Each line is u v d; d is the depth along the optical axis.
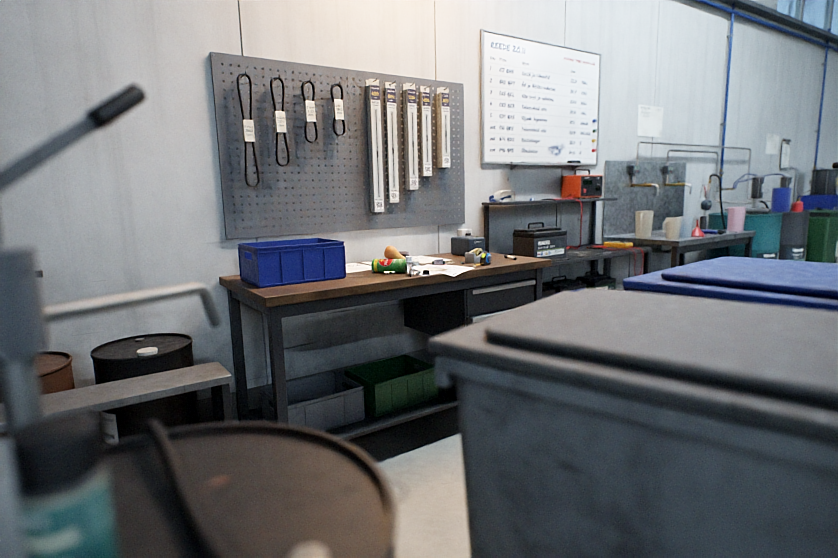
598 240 4.156
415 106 2.942
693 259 5.025
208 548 0.551
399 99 2.943
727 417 0.654
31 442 0.416
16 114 2.014
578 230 4.001
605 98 3.989
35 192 2.077
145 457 0.820
